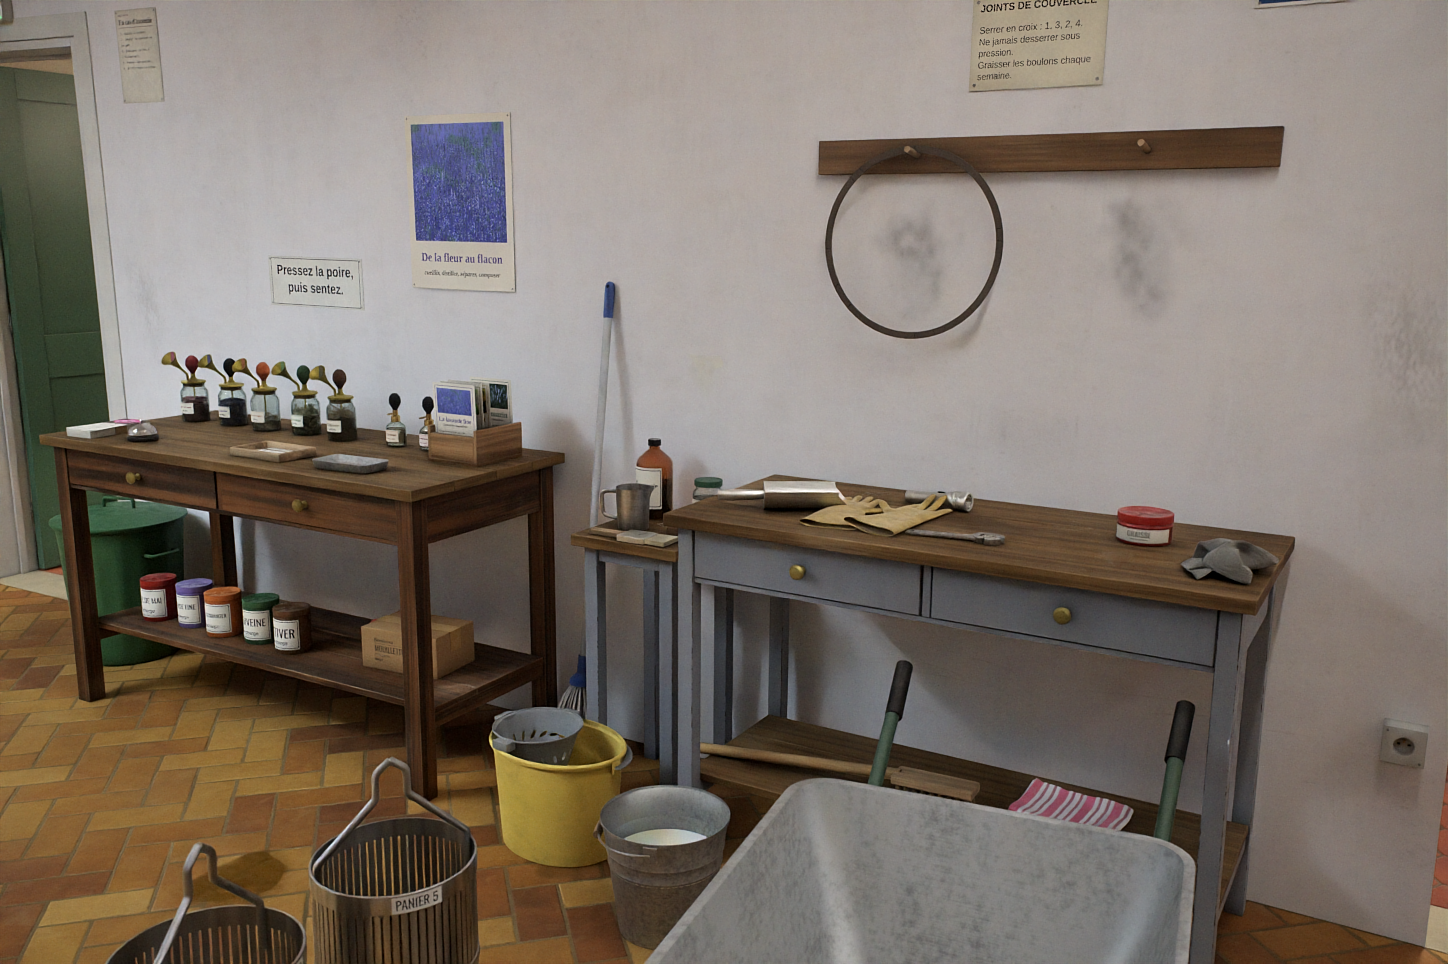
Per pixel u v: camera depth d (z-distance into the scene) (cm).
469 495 332.8
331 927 186.1
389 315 390.6
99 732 375.9
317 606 431.0
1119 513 261.2
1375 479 260.1
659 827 283.3
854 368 314.3
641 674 365.4
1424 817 266.9
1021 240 287.7
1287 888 283.5
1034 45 278.6
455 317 377.3
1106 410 284.8
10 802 331.7
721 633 338.3
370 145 382.1
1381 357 255.7
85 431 376.9
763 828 191.6
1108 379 283.4
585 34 336.9
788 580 272.9
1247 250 264.5
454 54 360.1
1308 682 273.5
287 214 405.0
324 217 397.1
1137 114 270.7
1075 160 276.8
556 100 345.3
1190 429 276.4
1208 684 284.2
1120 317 279.7
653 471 333.1
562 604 375.9
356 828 203.5
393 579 410.2
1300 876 281.7
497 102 355.4
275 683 415.1
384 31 371.5
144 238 442.1
